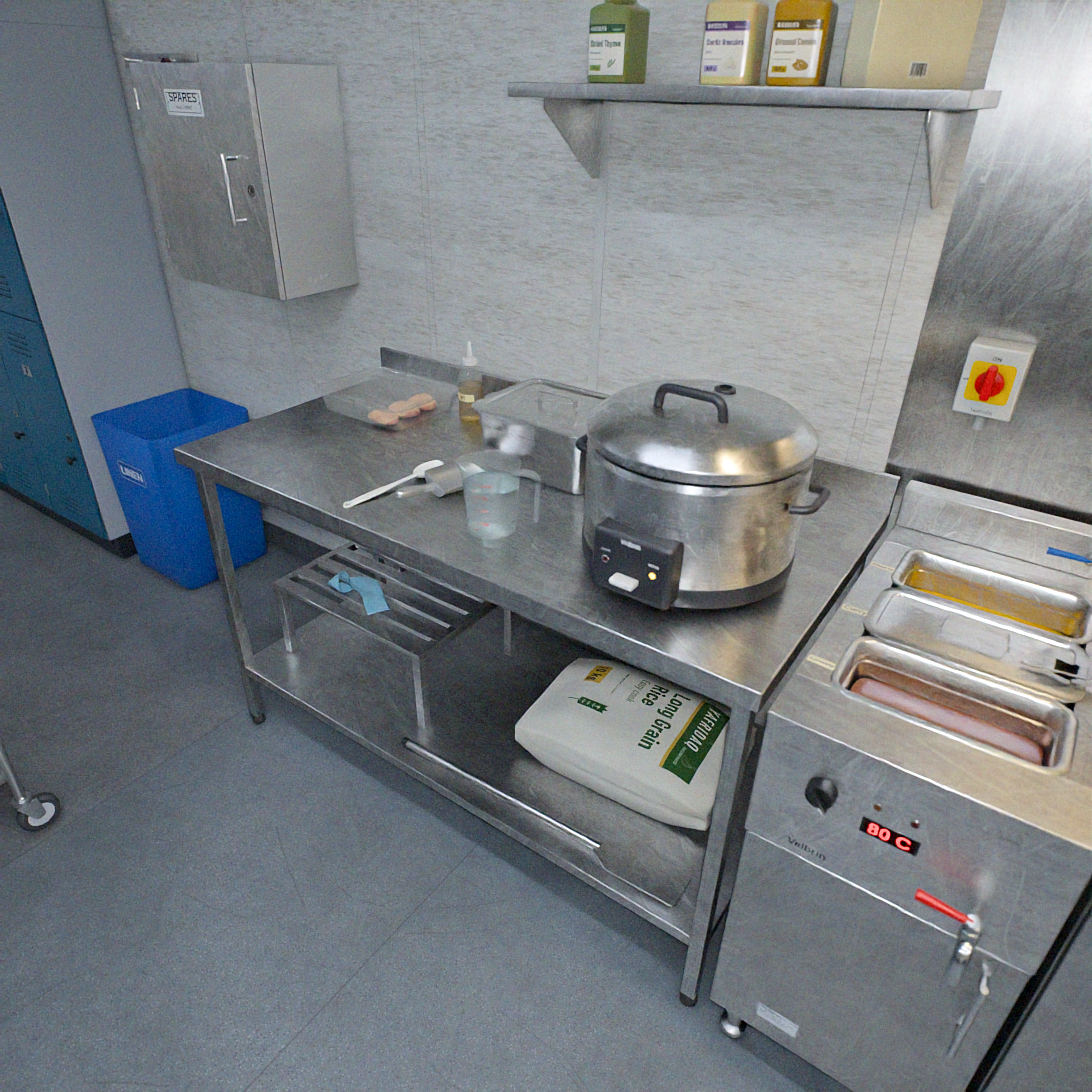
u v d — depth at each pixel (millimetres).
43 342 2685
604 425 1308
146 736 2318
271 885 1896
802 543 1558
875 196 1477
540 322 2040
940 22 1220
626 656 1302
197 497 2852
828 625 1322
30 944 1759
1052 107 1276
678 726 1883
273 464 1839
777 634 1298
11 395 3036
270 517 3221
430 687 2193
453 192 2031
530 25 1729
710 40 1358
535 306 2028
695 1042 1600
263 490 1749
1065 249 1342
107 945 1759
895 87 1251
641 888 1632
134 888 1884
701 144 1622
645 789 1779
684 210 1699
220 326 2875
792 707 1146
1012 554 1520
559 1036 1606
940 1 1204
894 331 1554
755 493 1220
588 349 1988
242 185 2060
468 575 1454
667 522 1253
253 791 2145
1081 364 1396
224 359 2947
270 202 2046
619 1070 1553
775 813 1218
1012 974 1088
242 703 2446
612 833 1776
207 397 3048
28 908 1834
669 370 1879
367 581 2205
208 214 2191
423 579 2668
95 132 2610
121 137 2679
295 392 2772
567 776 1912
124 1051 1569
